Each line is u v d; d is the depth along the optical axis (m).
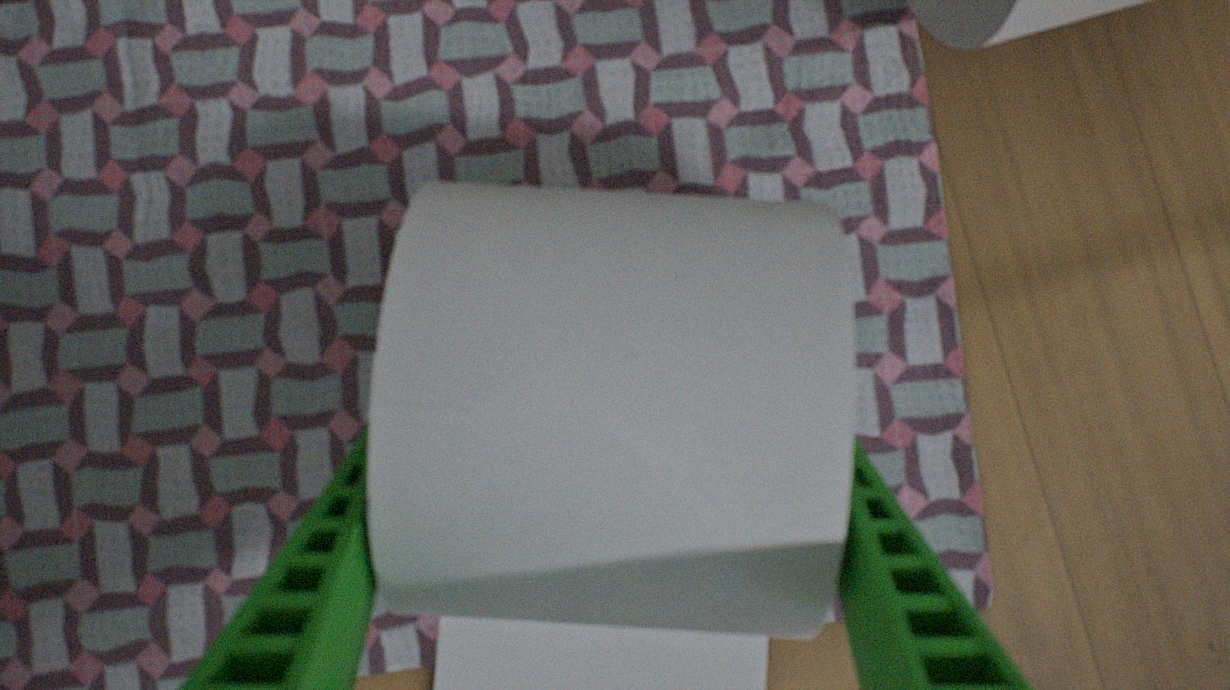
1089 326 0.225
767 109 0.228
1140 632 0.219
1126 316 0.225
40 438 0.224
